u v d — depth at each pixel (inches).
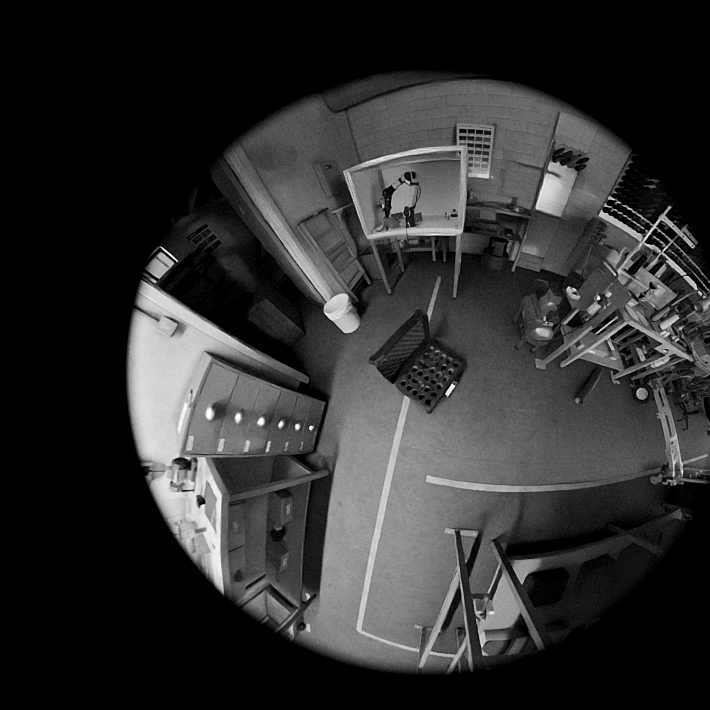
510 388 44.13
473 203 44.27
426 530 29.52
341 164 25.31
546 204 35.72
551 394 41.59
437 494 34.06
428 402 44.14
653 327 14.06
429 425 42.21
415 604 16.65
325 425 44.14
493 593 13.21
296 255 33.08
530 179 29.31
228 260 44.94
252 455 18.33
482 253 70.01
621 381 38.25
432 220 38.60
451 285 65.46
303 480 26.34
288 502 25.14
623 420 32.06
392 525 30.52
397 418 43.73
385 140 22.71
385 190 25.09
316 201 27.75
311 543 25.79
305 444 35.63
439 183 30.47
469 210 44.10
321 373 52.57
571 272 56.83
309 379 52.09
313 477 30.05
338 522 30.43
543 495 29.48
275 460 32.02
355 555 25.36
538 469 33.15
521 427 39.03
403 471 37.40
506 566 15.76
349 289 57.61
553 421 38.10
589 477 27.98
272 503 22.32
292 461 32.11
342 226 44.95
